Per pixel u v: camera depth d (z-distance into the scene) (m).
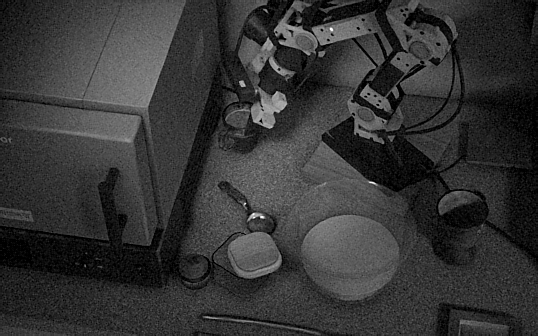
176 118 2.082
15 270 2.232
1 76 1.926
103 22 2.009
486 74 2.441
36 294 2.194
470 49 2.398
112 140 1.852
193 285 2.178
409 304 2.161
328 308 2.159
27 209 2.037
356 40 2.438
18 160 1.937
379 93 2.206
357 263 2.144
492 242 2.252
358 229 2.197
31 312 2.168
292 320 2.143
